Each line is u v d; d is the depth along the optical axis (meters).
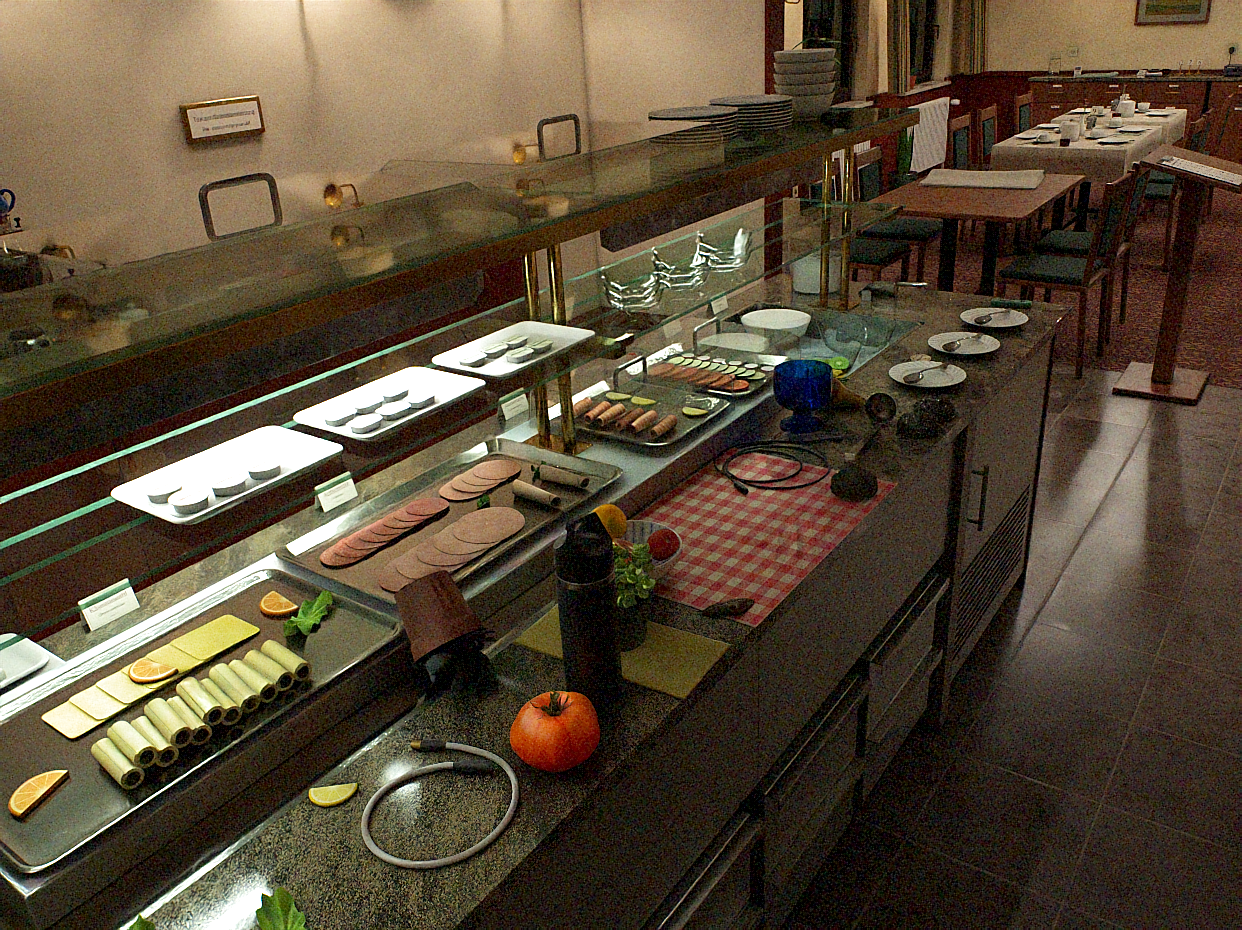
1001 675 2.733
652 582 1.368
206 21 3.627
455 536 1.607
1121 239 5.199
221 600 1.483
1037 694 2.651
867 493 1.762
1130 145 6.234
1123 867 2.118
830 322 2.835
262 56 3.836
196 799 1.133
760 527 1.700
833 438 2.002
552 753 1.150
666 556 1.533
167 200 3.646
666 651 1.389
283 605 1.448
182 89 3.606
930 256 7.008
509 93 4.959
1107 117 7.534
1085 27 9.478
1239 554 3.223
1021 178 5.305
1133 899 2.042
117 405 1.166
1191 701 2.587
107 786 1.129
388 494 1.750
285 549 1.588
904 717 2.315
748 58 4.827
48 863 1.012
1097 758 2.420
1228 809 2.246
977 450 2.366
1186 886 2.063
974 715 2.590
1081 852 2.162
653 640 1.415
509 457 1.901
